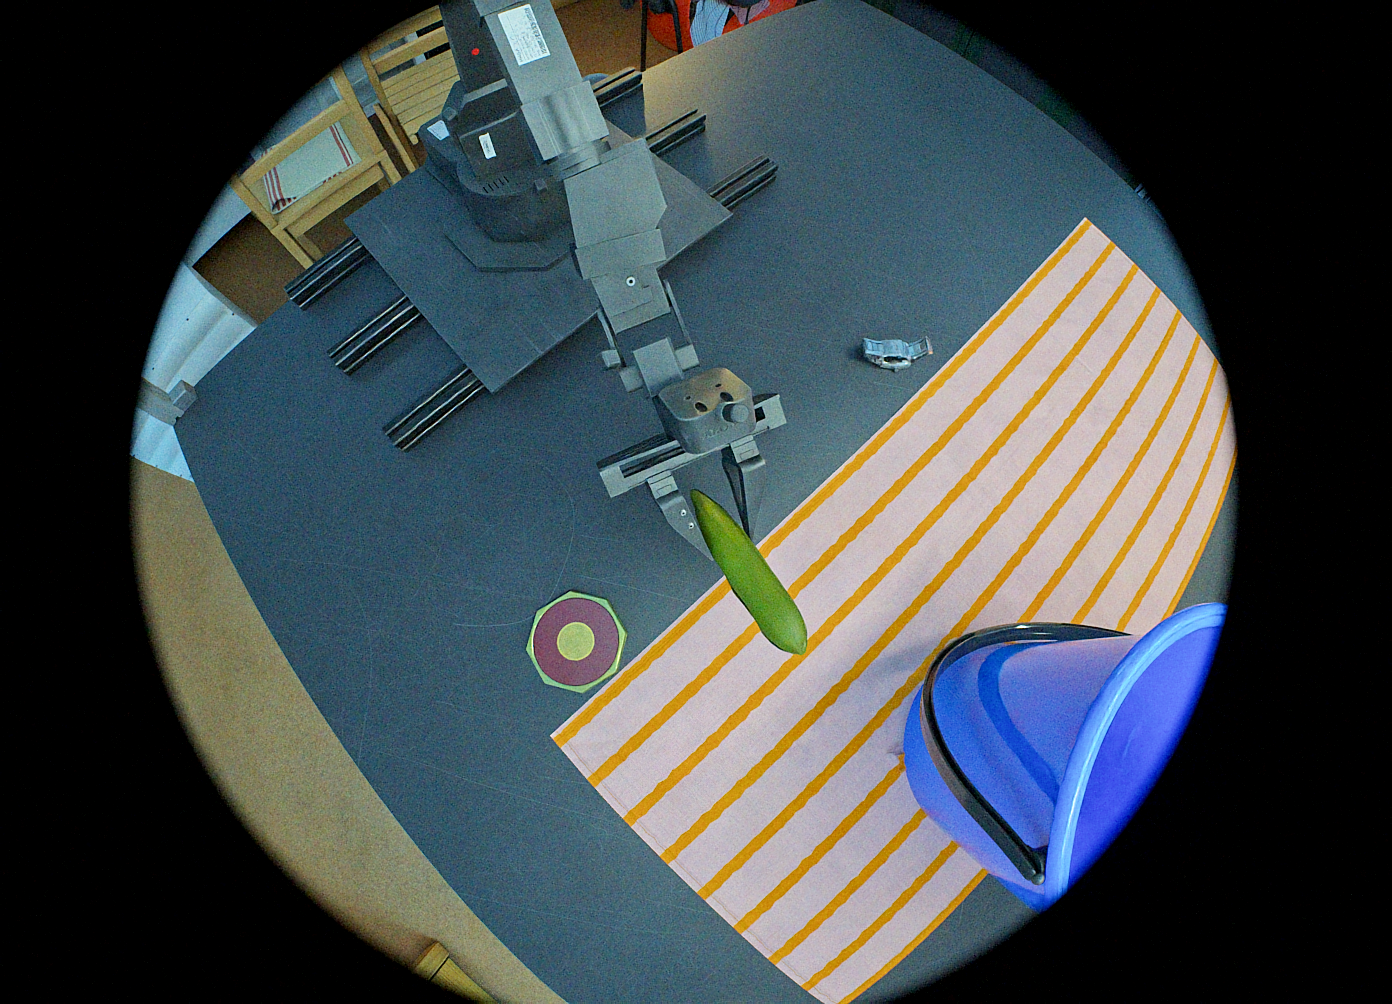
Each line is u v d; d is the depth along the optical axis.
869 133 0.688
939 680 0.459
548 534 0.524
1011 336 0.595
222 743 1.147
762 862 0.441
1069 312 0.608
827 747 0.470
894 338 0.591
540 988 1.015
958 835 0.363
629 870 0.439
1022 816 0.268
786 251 0.623
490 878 0.433
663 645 0.495
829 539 0.524
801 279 0.612
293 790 1.128
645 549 0.521
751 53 0.738
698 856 0.442
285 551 0.515
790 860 0.442
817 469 0.546
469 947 1.040
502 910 0.425
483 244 0.569
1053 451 0.554
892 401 0.569
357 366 0.569
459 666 0.487
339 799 1.129
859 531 0.527
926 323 0.598
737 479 0.405
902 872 0.437
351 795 1.134
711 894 0.433
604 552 0.519
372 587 0.506
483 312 0.553
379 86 0.978
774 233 0.630
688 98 0.702
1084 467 0.550
